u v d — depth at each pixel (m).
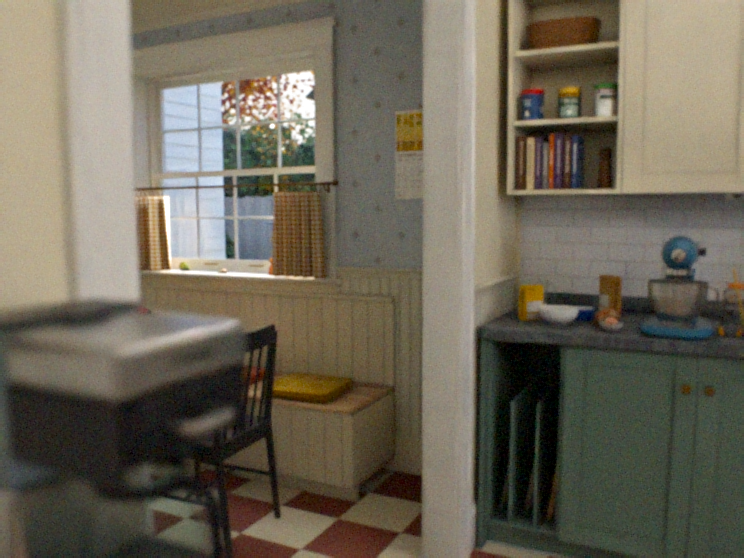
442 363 2.425
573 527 2.460
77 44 0.872
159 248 3.919
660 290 2.245
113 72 0.935
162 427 0.623
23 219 0.840
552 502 2.600
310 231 3.439
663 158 2.441
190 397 0.657
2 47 0.800
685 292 2.200
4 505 0.666
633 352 2.301
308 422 3.108
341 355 3.516
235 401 0.722
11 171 0.822
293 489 3.233
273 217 3.550
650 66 2.427
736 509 2.206
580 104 2.628
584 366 2.383
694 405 2.228
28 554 0.677
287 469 3.193
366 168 3.355
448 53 2.292
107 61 0.924
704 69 2.347
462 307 2.374
